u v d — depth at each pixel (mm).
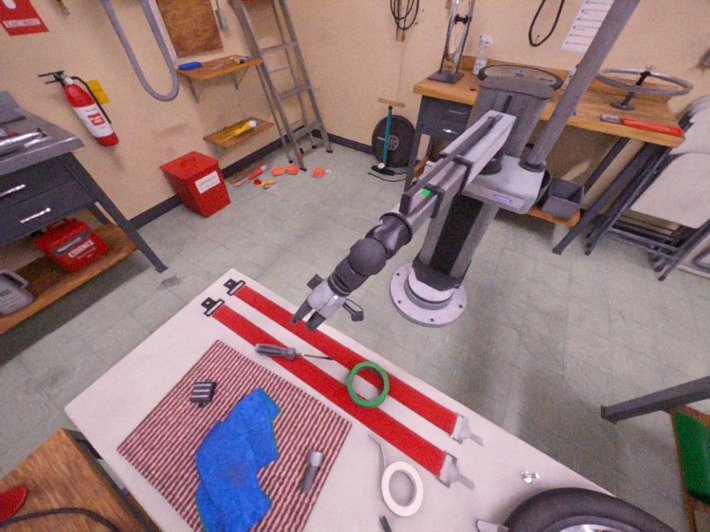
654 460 1154
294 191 2435
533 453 561
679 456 928
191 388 628
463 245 1409
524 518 466
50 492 594
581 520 470
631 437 1209
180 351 691
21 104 1349
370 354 695
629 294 1739
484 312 1628
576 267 1886
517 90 917
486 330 1548
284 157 2846
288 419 590
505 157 1010
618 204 1834
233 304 787
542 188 1821
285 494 507
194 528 475
